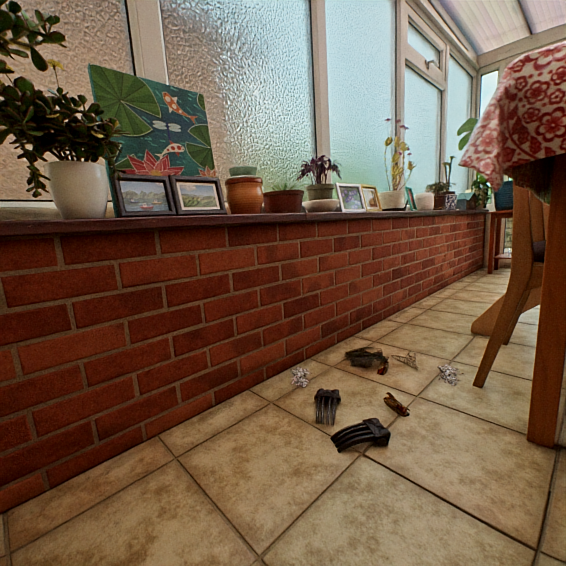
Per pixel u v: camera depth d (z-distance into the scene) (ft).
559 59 1.109
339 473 2.202
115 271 2.416
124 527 1.889
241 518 1.901
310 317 4.147
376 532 1.757
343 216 4.275
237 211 3.276
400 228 5.811
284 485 2.130
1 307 1.955
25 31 1.790
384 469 2.208
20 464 2.083
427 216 6.663
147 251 2.574
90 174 2.172
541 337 2.207
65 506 2.065
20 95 1.800
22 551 1.759
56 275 2.140
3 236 1.850
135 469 2.365
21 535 1.865
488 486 2.004
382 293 5.529
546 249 2.106
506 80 1.229
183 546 1.751
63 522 1.947
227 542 1.759
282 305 3.765
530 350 3.938
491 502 1.889
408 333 4.850
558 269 2.077
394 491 2.020
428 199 6.641
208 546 1.743
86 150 2.133
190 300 2.889
